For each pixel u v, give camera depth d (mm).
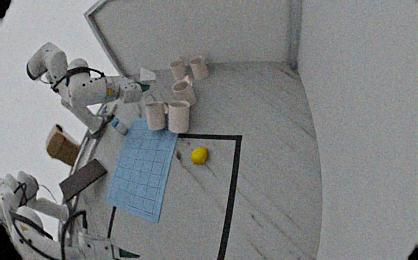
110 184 515
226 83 726
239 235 346
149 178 507
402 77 73
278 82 663
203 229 375
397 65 79
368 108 178
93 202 471
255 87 672
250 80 707
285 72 697
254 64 780
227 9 574
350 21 175
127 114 762
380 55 117
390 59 93
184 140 581
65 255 57
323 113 410
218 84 734
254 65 774
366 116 186
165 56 862
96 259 106
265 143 504
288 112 556
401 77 75
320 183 373
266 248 303
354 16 153
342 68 267
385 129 126
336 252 161
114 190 496
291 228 321
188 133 597
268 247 304
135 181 508
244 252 310
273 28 607
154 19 648
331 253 178
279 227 333
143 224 404
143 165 545
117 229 393
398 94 89
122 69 979
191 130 603
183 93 614
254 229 348
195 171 497
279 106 582
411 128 61
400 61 69
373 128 162
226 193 433
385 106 126
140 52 848
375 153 149
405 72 63
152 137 620
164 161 539
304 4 405
